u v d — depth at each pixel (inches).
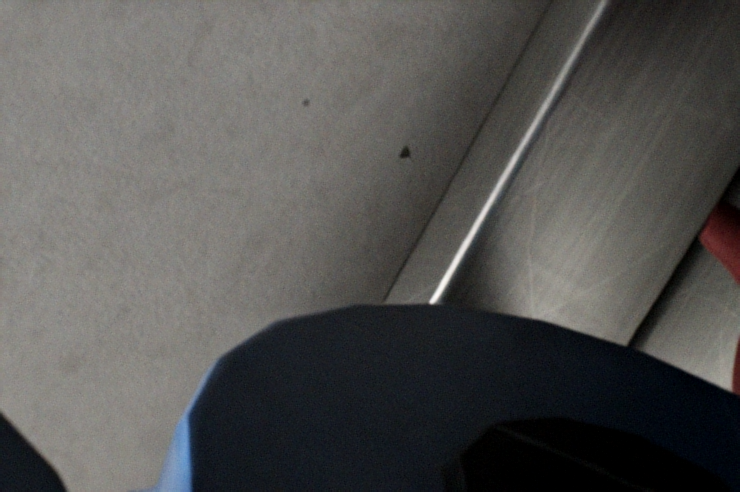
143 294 20.57
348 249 21.52
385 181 21.14
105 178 19.41
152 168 19.60
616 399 2.03
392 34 19.93
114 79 18.72
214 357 21.61
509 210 20.16
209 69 19.16
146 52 18.70
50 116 18.65
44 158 18.92
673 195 21.17
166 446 22.13
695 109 20.49
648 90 20.00
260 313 21.51
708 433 2.02
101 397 21.21
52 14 17.95
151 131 19.31
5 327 19.99
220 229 20.50
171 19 18.59
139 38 18.56
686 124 20.57
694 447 1.99
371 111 20.44
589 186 20.48
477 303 20.81
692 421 2.04
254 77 19.48
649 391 2.07
